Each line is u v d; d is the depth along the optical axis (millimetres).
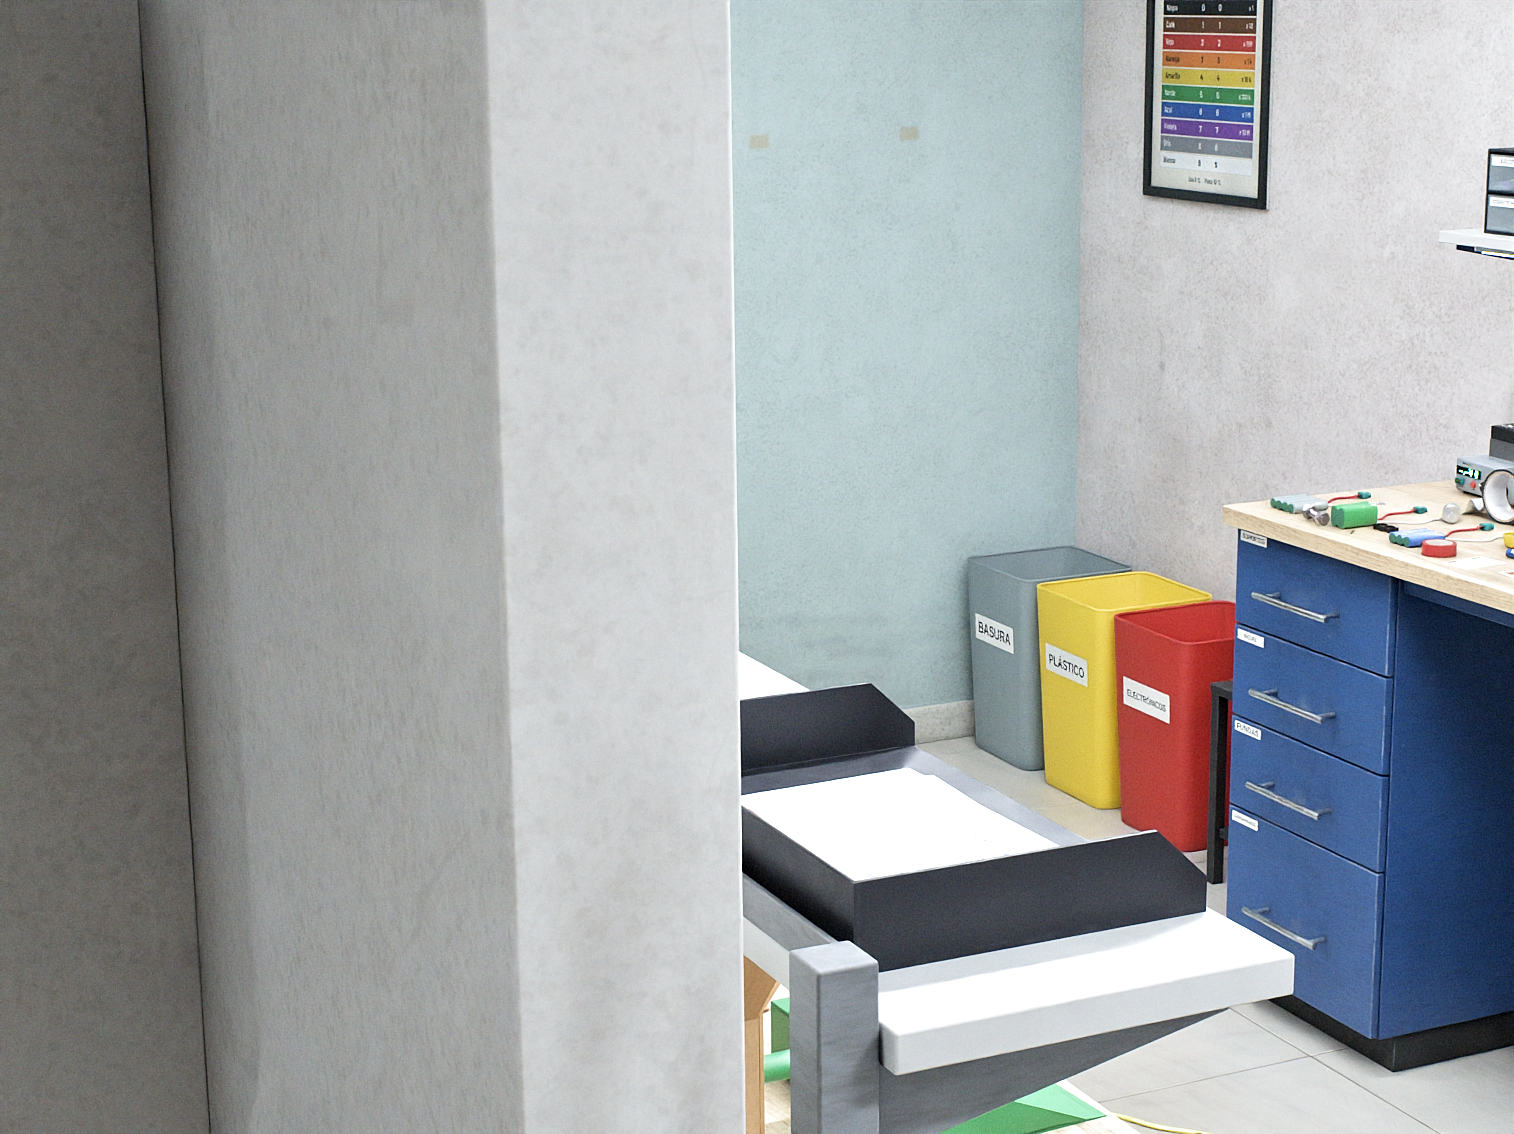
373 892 1198
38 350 1480
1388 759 4155
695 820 1035
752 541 5911
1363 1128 4098
